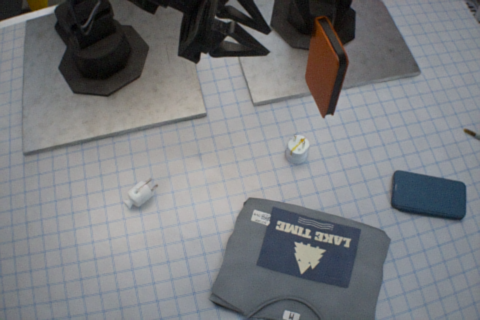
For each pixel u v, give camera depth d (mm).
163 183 980
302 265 882
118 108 1046
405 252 915
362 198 968
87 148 1016
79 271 891
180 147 1018
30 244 913
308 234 908
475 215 949
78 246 915
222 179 986
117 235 927
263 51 617
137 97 1059
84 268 894
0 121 1047
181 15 1174
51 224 934
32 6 2122
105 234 928
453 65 1134
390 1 1231
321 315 843
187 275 893
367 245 889
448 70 1126
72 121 1030
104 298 868
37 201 957
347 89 1091
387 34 1155
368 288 851
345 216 950
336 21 624
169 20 1166
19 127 1040
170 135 1032
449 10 1226
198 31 535
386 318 854
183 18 601
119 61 1058
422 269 898
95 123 1028
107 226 935
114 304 864
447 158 1012
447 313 854
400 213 953
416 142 1029
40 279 880
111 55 1028
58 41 1139
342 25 1152
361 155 1013
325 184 982
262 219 914
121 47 1043
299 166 1000
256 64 1103
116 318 851
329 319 836
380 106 1071
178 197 966
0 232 922
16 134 1031
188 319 854
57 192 967
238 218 919
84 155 1008
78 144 1020
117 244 919
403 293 876
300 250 894
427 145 1026
